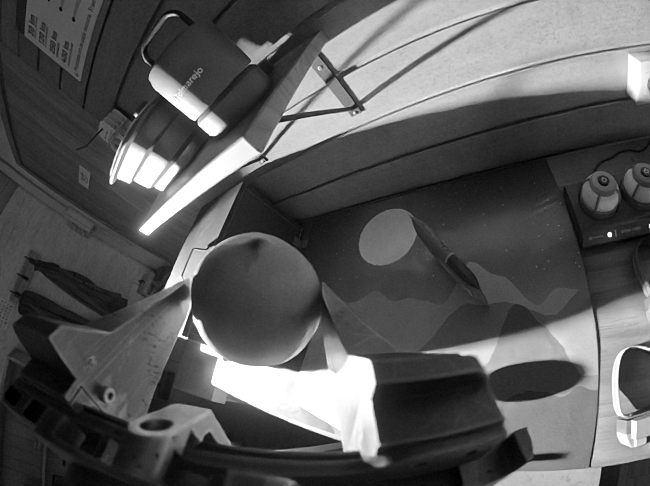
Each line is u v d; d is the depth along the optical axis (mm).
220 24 294
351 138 466
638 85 150
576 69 214
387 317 441
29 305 995
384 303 459
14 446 578
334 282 561
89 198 971
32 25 204
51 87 382
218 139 233
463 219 437
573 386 202
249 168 596
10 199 975
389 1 239
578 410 181
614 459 109
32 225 1124
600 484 266
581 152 318
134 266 1773
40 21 205
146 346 85
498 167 445
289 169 576
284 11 273
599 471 270
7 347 820
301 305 106
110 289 1581
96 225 1286
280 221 659
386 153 480
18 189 1029
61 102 433
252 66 199
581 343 220
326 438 1188
